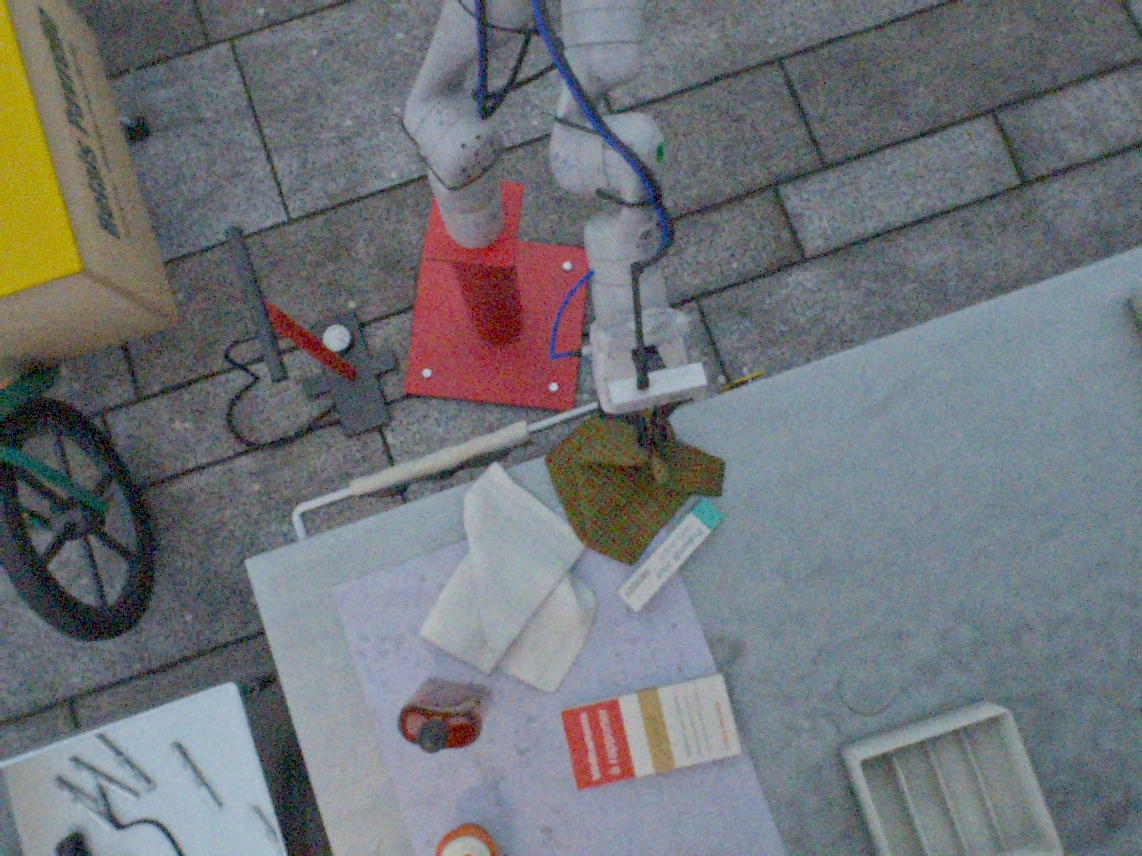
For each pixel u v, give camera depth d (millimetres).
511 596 1031
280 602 1068
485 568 1032
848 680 1051
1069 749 1038
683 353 867
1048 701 1047
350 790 1035
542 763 1038
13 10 1394
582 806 1030
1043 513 1079
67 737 1393
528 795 1032
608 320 830
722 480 1083
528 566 1039
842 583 1068
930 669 1053
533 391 1883
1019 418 1097
